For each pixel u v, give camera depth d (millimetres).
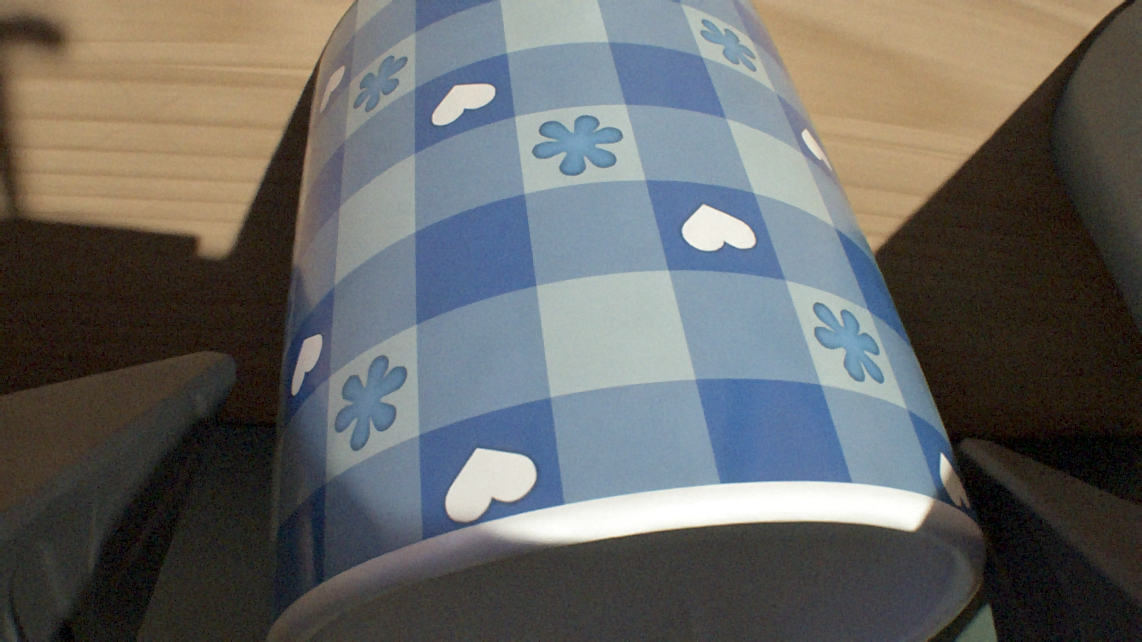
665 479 70
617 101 99
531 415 75
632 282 83
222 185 163
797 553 133
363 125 112
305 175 126
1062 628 74
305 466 88
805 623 127
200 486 206
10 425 70
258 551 199
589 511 69
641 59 105
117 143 152
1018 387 252
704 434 73
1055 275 211
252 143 156
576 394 76
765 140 103
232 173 161
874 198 184
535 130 97
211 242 174
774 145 103
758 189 95
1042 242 200
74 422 73
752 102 108
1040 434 279
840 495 72
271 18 137
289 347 106
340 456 84
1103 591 67
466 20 113
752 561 138
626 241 86
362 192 104
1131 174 142
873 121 167
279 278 184
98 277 177
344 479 82
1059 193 188
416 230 94
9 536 54
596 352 78
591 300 82
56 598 62
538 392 77
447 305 86
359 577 75
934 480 80
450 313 85
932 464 82
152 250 173
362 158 108
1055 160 173
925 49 154
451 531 72
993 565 89
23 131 146
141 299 184
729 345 79
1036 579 80
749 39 122
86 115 146
